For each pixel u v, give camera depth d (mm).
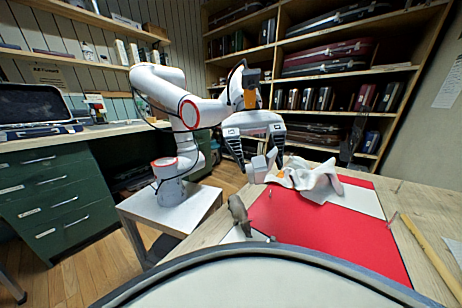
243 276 120
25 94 882
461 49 766
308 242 301
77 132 901
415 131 972
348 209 391
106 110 1374
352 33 1286
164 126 1261
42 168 781
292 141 1824
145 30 1413
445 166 658
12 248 1046
